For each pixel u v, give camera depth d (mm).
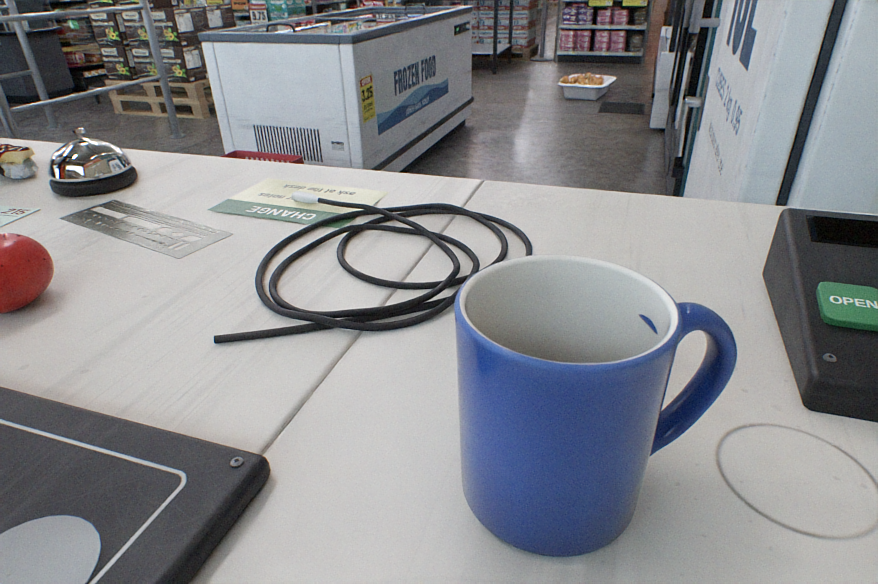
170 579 205
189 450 257
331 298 401
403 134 3328
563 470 194
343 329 366
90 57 6290
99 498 235
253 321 377
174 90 5463
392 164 3238
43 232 516
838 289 317
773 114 696
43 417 279
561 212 530
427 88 3589
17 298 378
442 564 221
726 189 840
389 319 375
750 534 229
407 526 236
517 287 240
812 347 297
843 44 624
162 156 722
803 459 263
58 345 358
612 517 213
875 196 680
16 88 5633
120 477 244
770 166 725
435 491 252
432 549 227
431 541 230
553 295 245
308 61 2717
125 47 4974
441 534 232
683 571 216
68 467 250
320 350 347
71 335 367
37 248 396
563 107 5084
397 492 252
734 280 410
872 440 272
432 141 3819
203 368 334
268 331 357
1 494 238
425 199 567
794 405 295
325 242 483
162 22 4705
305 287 416
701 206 535
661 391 192
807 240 356
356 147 2856
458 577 216
